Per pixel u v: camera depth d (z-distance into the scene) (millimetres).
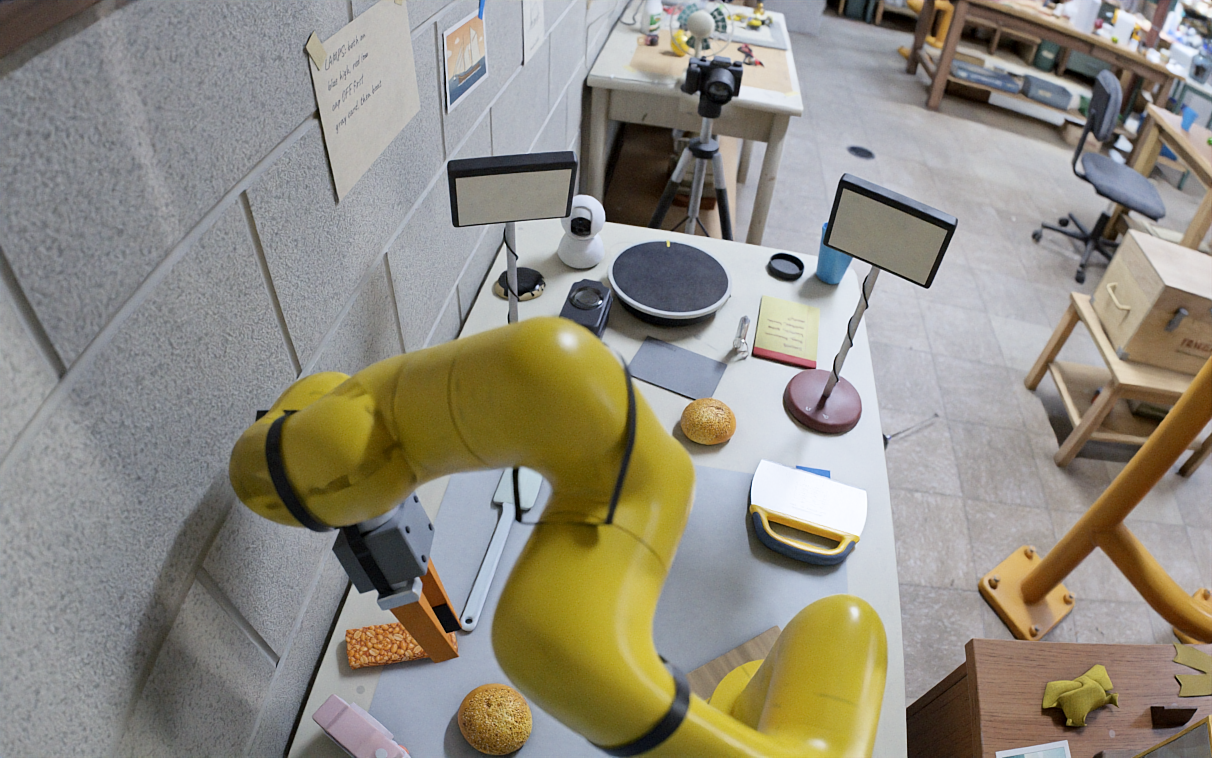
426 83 749
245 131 436
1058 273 2667
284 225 519
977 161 3368
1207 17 4266
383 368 405
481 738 604
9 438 267
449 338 1031
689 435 903
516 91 1142
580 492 363
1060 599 1537
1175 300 1483
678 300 1049
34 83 239
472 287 1107
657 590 355
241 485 428
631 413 355
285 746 618
